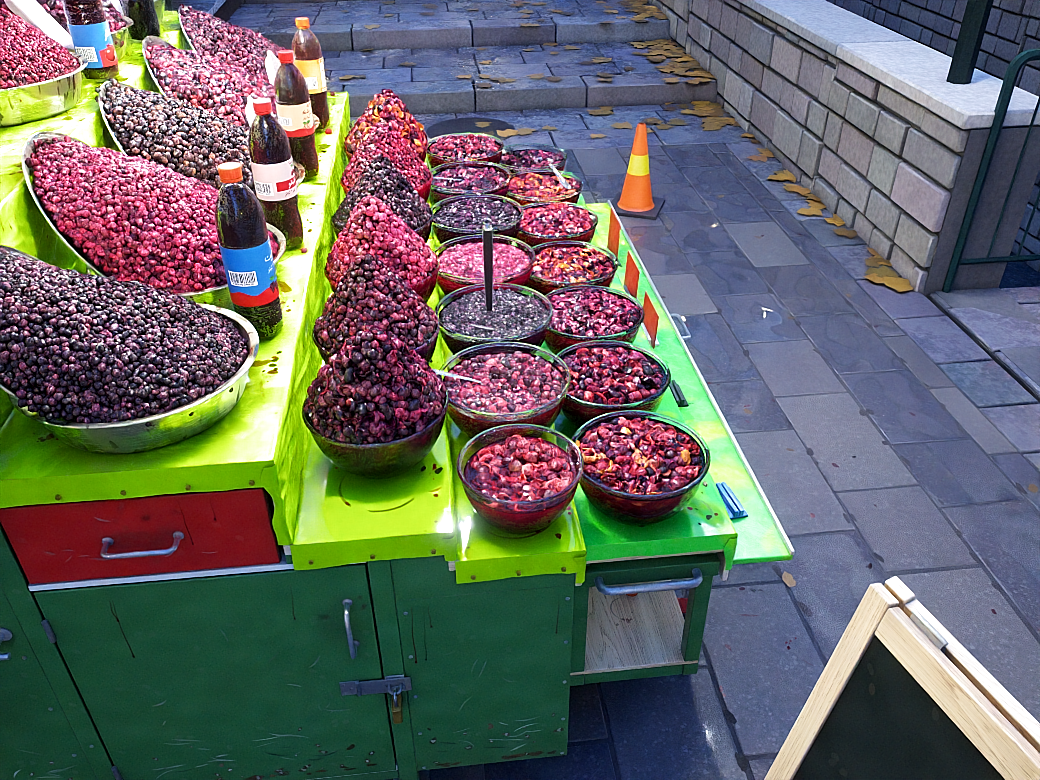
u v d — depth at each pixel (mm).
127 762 1686
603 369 1913
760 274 3956
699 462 1668
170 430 1310
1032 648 2189
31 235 1535
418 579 1494
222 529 1381
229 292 1643
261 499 1356
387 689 1640
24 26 1825
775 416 3030
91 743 1641
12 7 1975
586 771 1918
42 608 1432
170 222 1591
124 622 1471
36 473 1290
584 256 2383
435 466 1579
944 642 1094
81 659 1510
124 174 1589
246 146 2007
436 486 1533
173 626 1489
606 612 2032
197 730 1654
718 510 1726
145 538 1374
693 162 5205
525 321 1945
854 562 2442
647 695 2081
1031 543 2498
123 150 1859
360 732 1714
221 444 1345
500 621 1579
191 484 1318
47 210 1518
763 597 2336
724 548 1685
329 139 2592
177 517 1357
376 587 1491
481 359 1806
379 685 1631
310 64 2523
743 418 3021
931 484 2718
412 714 1704
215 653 1539
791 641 2210
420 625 1561
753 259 4083
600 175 5033
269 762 1736
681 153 5342
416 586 1503
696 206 4629
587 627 1995
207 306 1548
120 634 1486
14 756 1640
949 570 2417
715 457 2053
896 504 2643
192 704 1610
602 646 1949
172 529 1370
